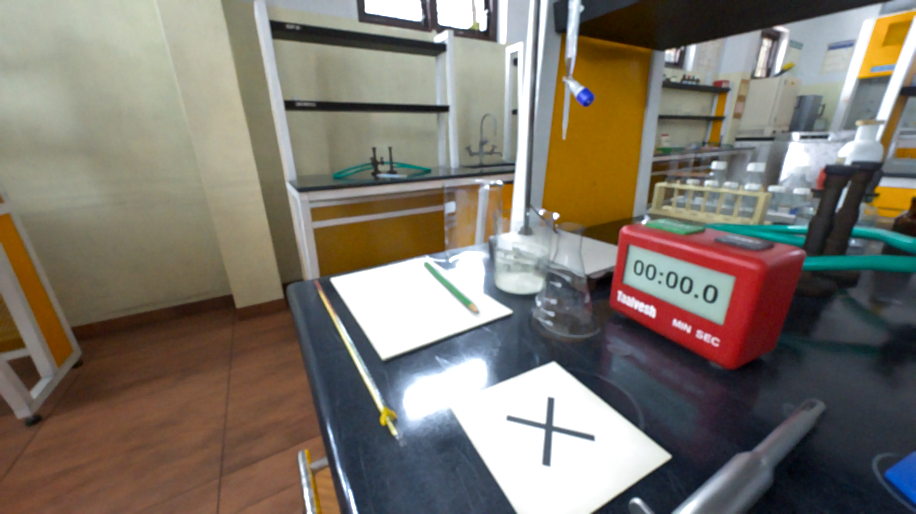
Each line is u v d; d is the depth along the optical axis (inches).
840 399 9.29
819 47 207.27
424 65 91.89
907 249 15.24
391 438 8.40
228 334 71.28
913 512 6.52
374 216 76.20
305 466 11.72
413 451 8.03
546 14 19.89
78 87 60.85
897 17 163.46
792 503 6.73
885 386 9.72
